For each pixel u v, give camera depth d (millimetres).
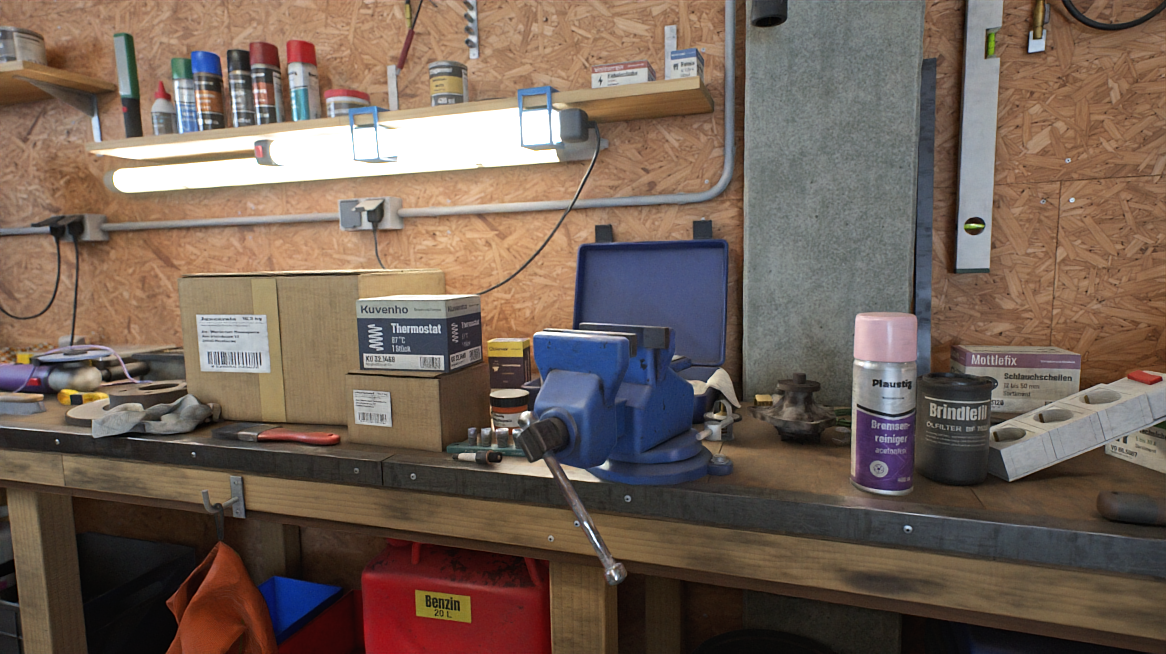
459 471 819
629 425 726
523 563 1060
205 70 1527
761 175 1112
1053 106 1115
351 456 882
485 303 1519
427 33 1486
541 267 1461
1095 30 1086
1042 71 1115
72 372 1335
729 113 1264
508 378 1181
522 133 1219
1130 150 1089
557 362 700
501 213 1478
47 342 2037
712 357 1284
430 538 865
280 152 1419
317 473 896
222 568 921
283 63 1626
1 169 2009
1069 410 757
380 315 926
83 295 1961
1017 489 712
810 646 1111
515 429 880
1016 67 1126
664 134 1335
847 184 1069
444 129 1284
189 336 1107
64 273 1976
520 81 1425
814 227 1094
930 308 1140
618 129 1366
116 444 1021
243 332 1075
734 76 1260
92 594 1626
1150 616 599
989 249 1129
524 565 1053
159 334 1878
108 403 1226
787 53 1077
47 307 1865
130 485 1029
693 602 1435
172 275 1834
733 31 1247
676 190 1340
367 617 1084
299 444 952
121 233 1879
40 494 1180
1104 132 1097
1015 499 684
